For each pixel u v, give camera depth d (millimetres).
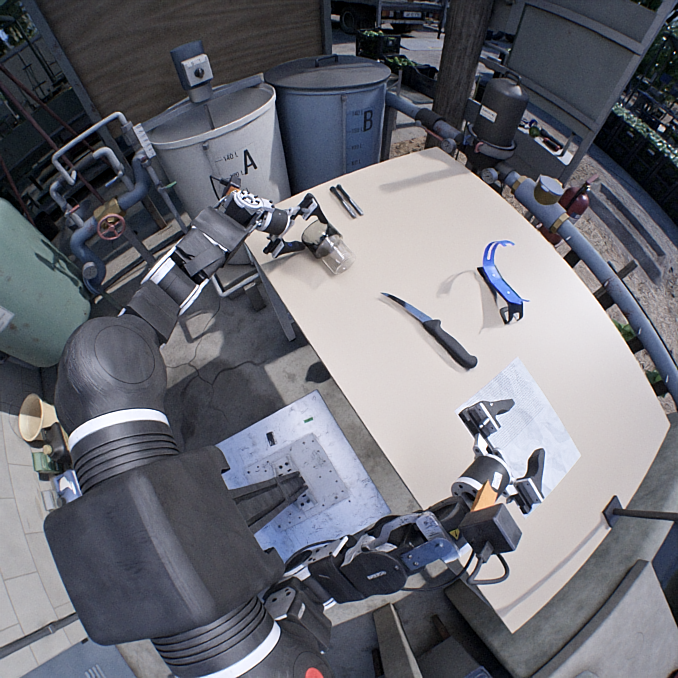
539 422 547
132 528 119
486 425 325
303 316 645
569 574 412
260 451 865
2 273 605
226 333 1523
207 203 1057
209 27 855
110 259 1772
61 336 980
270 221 540
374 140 1179
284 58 1240
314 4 957
